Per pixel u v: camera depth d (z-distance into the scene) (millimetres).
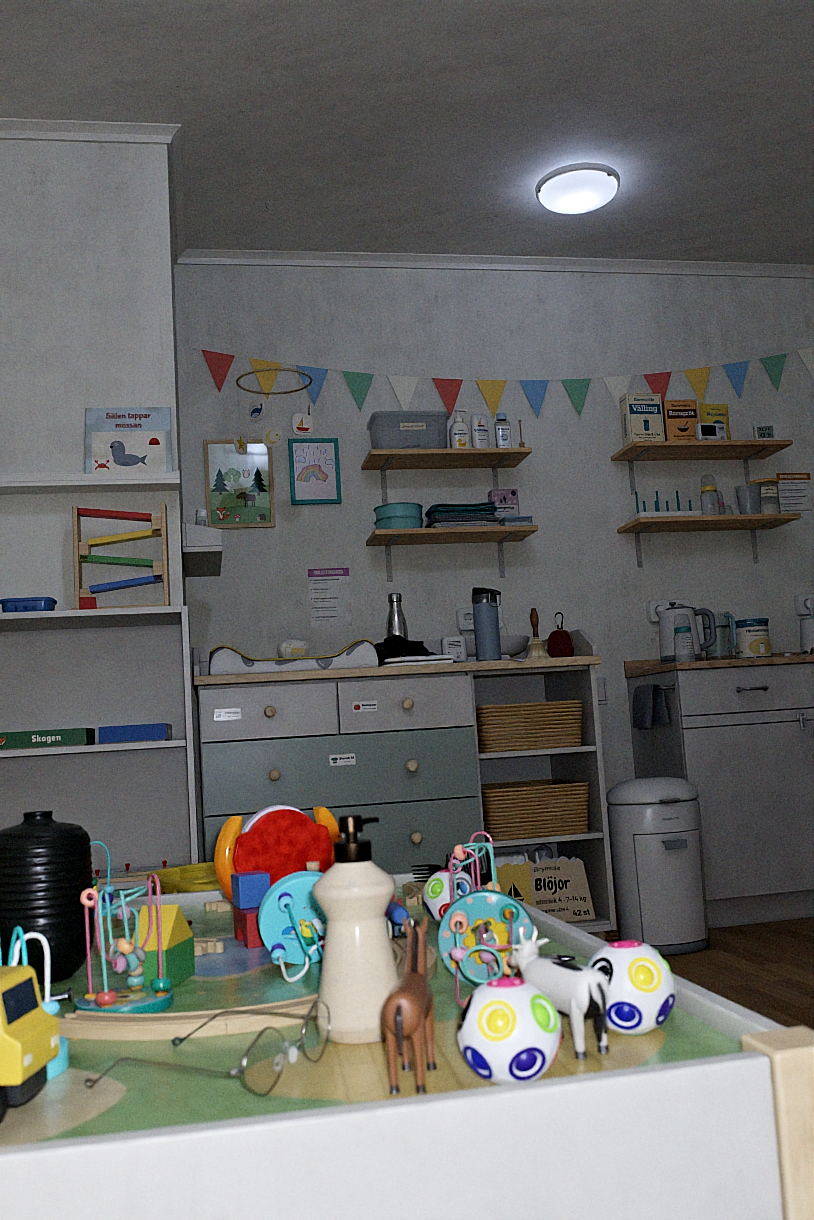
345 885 852
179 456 3402
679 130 3280
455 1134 642
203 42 2724
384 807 3071
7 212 2996
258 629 3774
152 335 3028
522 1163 648
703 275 4281
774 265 4307
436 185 3528
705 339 4248
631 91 3059
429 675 3180
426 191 3563
